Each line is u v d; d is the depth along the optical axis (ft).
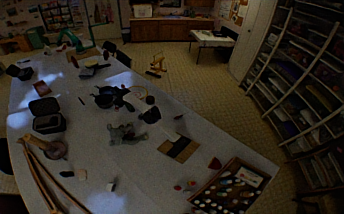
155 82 8.452
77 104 4.039
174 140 2.535
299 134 3.438
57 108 3.342
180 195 1.874
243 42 7.107
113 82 4.979
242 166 2.188
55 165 2.308
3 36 12.969
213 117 6.124
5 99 6.847
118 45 13.355
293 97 4.217
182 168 2.419
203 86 8.061
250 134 5.113
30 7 11.018
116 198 1.808
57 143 2.784
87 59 6.505
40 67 6.000
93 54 6.858
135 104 2.625
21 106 3.802
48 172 2.117
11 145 2.518
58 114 3.255
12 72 4.766
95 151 2.758
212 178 2.123
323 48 2.713
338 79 2.771
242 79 7.520
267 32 5.207
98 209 1.545
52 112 3.309
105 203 1.685
